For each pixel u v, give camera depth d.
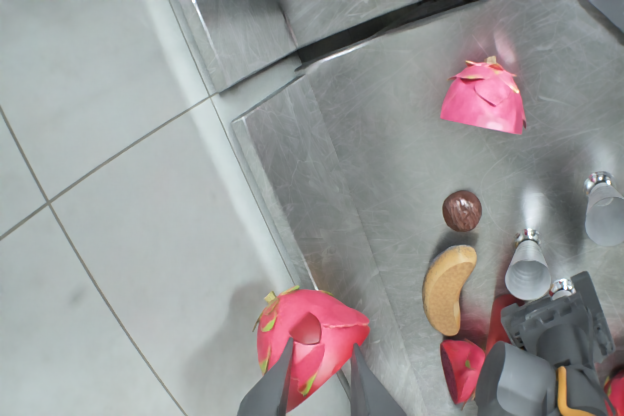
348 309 0.299
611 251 0.440
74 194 0.275
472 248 0.511
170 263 0.344
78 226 0.275
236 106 0.439
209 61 0.384
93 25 0.296
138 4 0.336
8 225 0.230
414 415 0.692
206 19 0.370
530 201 0.463
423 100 0.465
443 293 0.534
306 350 0.275
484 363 0.350
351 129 0.526
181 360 0.340
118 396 0.283
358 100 0.501
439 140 0.481
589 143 0.397
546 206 0.456
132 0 0.330
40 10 0.256
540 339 0.381
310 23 0.476
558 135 0.411
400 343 0.666
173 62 0.368
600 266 0.456
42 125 0.256
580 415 0.256
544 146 0.424
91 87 0.293
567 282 0.485
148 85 0.342
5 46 0.234
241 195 0.431
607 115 0.374
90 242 0.283
